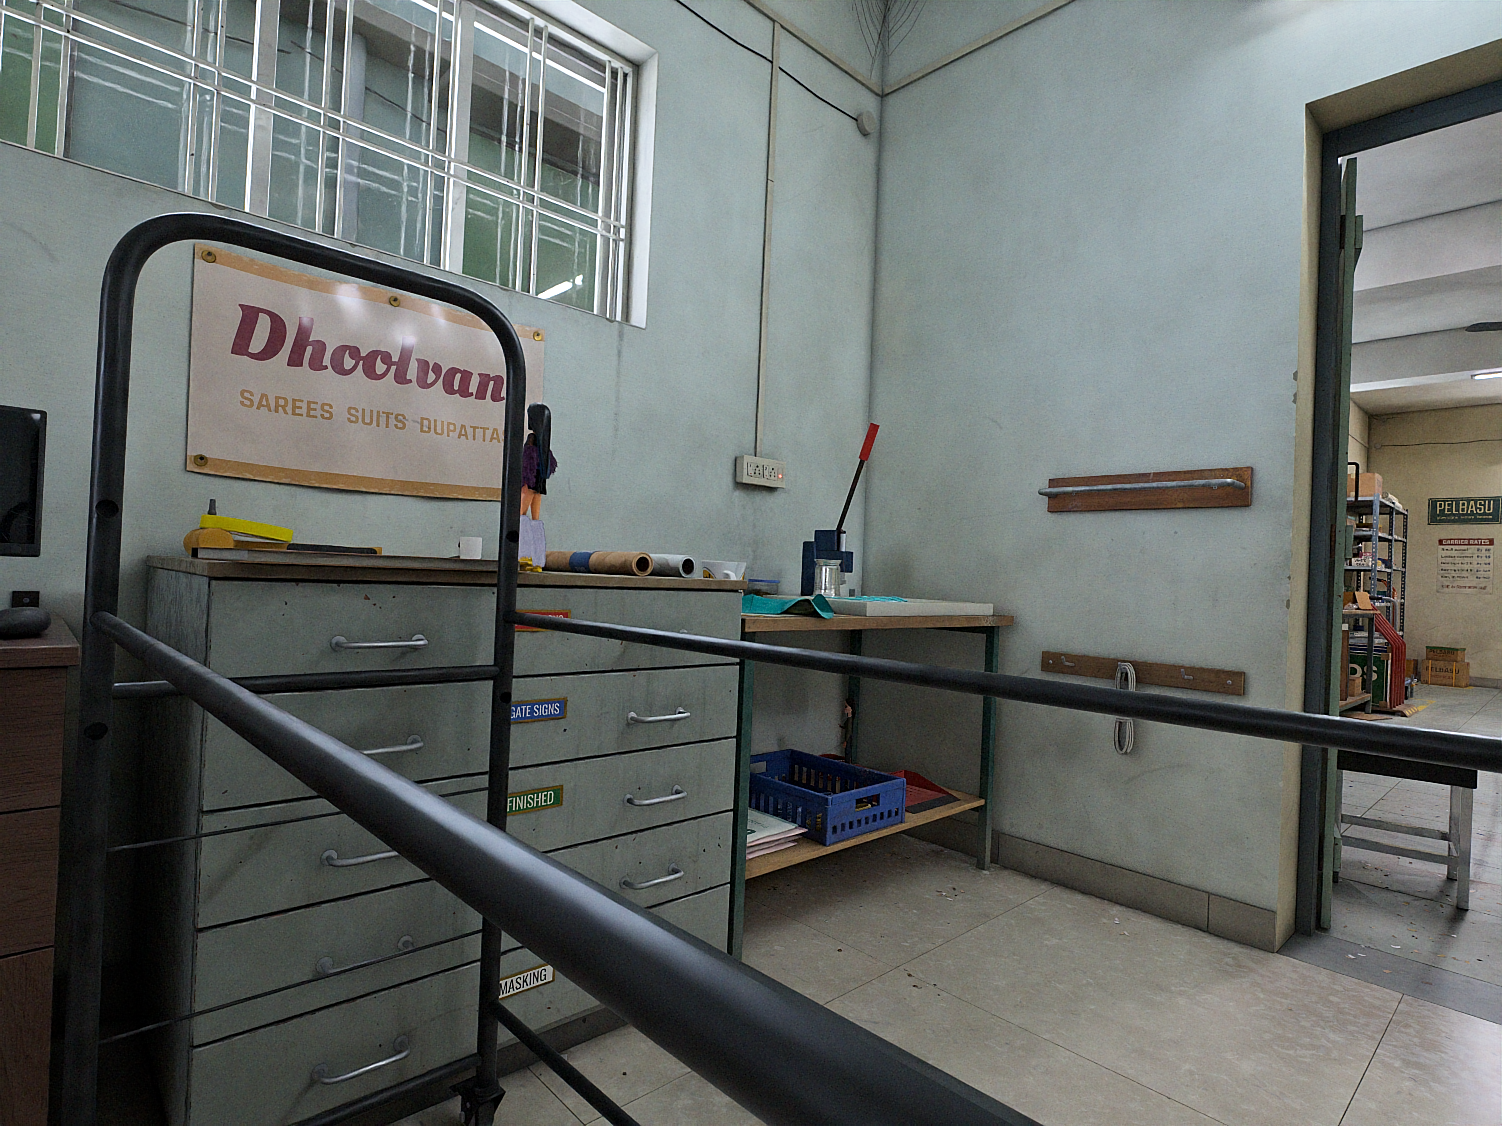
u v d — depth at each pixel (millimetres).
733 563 1933
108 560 861
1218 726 507
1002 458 2528
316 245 1000
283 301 1614
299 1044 1088
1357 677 5996
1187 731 2102
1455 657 8369
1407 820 3160
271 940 1063
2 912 939
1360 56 1878
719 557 2452
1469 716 6188
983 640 2553
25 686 949
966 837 2559
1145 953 1907
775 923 1991
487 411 1922
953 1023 1570
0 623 993
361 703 1135
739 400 2494
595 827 1407
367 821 242
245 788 1039
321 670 1098
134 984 1411
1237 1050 1513
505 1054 1348
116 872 1461
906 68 2864
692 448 2370
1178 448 2145
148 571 1467
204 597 1030
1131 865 2193
